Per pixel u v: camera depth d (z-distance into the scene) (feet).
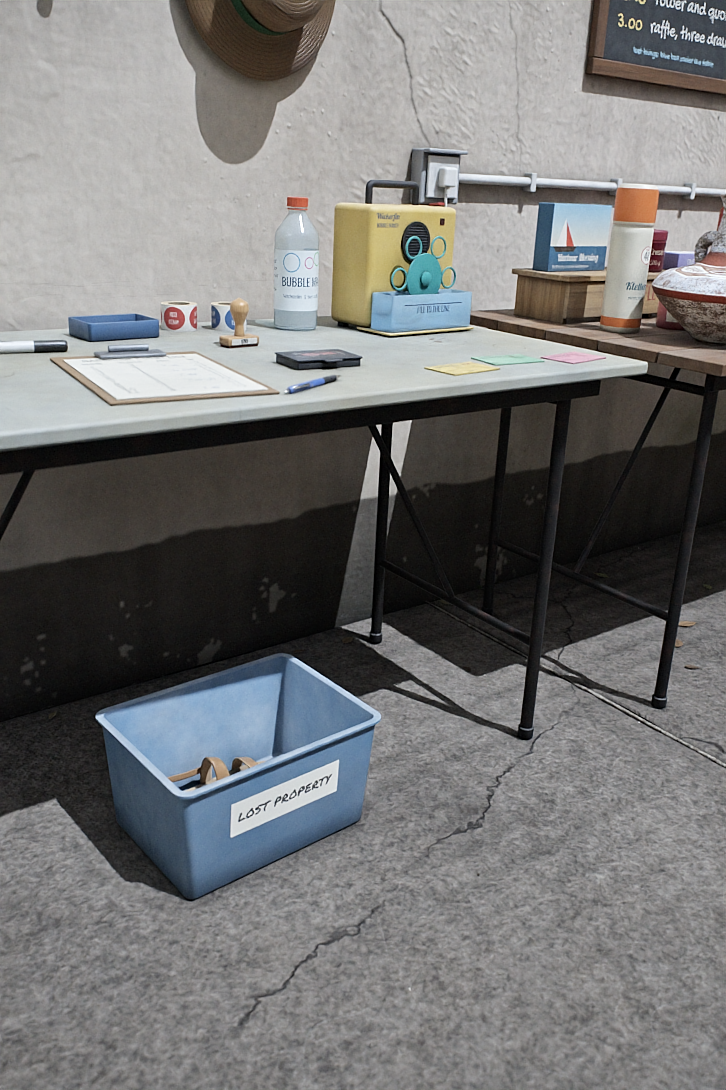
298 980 4.273
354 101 6.381
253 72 5.803
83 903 4.653
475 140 7.082
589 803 5.609
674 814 5.557
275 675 5.732
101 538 6.229
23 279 5.451
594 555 9.488
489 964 4.416
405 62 6.525
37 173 5.326
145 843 4.945
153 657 6.747
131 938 4.455
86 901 4.666
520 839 5.269
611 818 5.493
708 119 8.574
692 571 9.171
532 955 4.478
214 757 5.360
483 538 8.450
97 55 5.329
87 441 3.724
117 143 5.538
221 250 6.128
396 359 5.104
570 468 8.881
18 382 4.122
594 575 8.959
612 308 6.443
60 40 5.193
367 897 4.792
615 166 8.045
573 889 4.913
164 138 5.693
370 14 6.259
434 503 7.956
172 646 6.815
